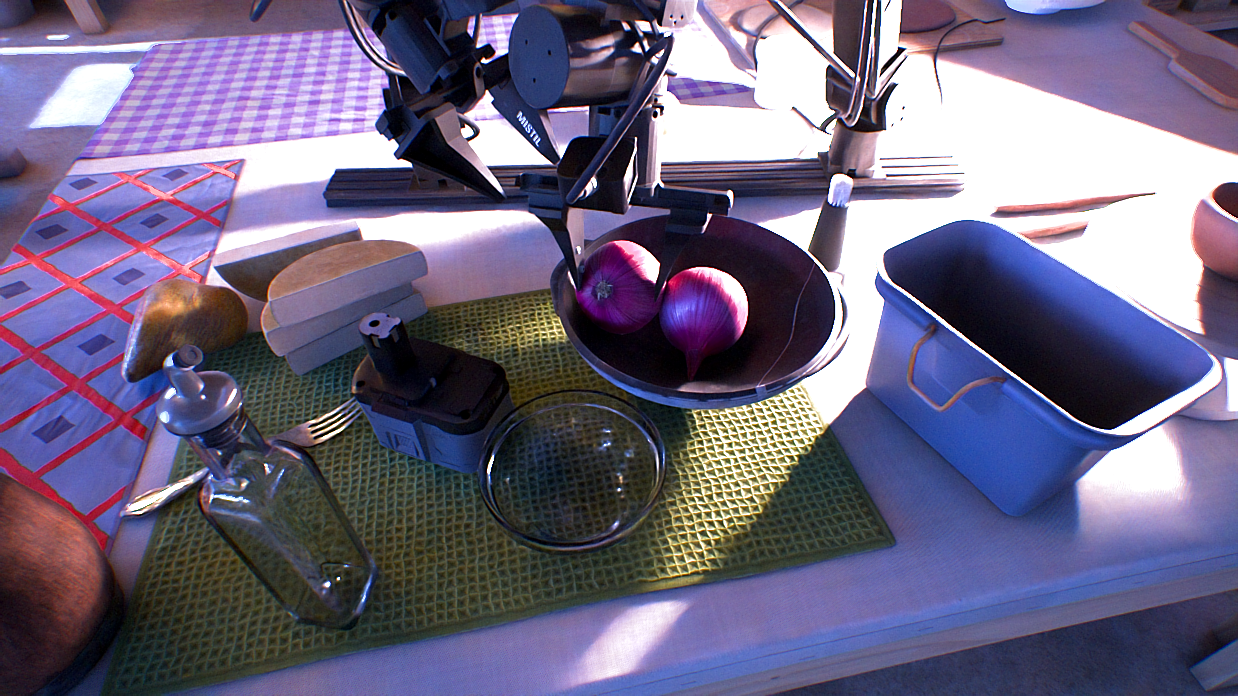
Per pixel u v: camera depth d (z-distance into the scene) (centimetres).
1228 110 98.2
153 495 54.1
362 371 55.4
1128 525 52.4
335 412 60.0
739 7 126.9
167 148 94.4
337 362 65.0
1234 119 96.3
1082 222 77.7
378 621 47.4
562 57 41.9
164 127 98.7
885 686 119.6
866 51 60.0
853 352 65.6
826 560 50.5
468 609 47.9
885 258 53.6
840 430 59.0
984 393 49.0
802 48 96.1
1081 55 112.3
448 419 51.8
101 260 76.9
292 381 63.4
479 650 46.3
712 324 57.0
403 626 47.2
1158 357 47.5
